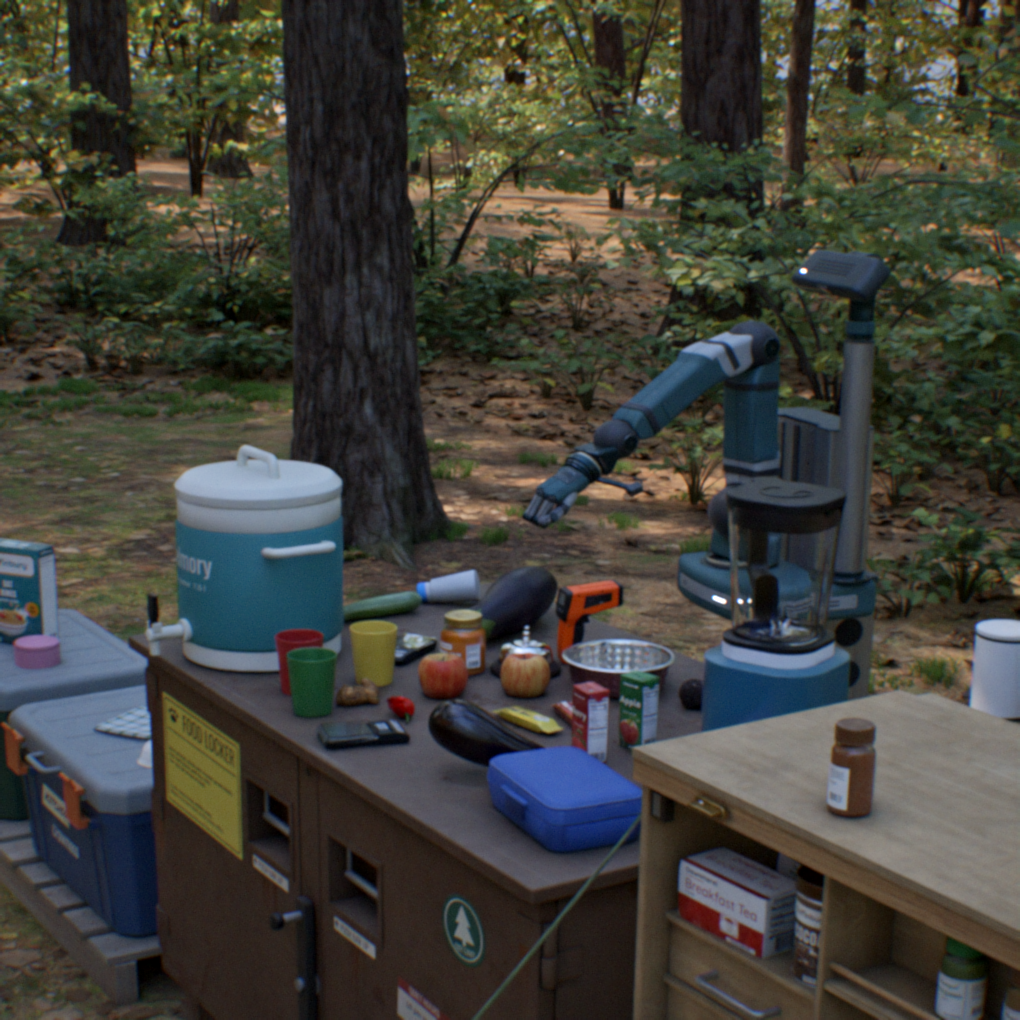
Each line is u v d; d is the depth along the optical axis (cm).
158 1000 358.9
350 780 259.1
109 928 367.8
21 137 1964.3
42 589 435.0
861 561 348.3
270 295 1310.1
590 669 291.0
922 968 186.5
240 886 304.1
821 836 179.8
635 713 268.4
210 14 2550.4
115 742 376.9
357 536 708.5
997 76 1866.1
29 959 374.6
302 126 674.5
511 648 303.4
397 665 309.1
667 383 329.1
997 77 1868.0
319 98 667.0
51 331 1194.5
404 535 706.9
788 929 200.3
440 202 1267.3
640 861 208.7
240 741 295.7
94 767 362.6
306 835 279.8
